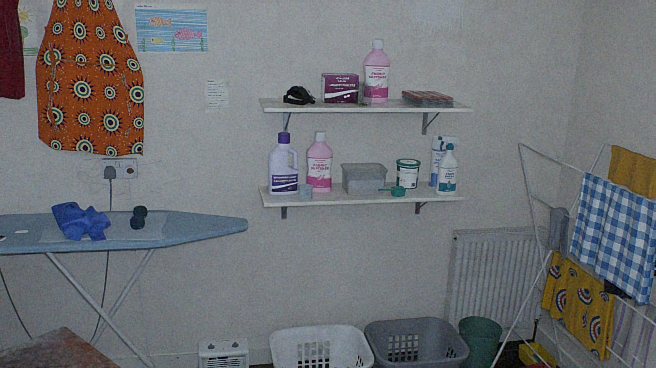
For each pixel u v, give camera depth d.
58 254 2.552
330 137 2.648
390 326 2.870
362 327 2.986
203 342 2.668
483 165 2.849
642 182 2.239
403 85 2.644
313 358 2.967
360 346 2.713
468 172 2.843
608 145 2.449
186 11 2.361
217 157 2.569
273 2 2.421
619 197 1.802
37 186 2.447
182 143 2.520
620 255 1.810
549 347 3.055
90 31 2.236
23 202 2.454
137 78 2.342
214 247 2.692
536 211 2.992
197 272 2.712
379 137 2.695
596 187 1.911
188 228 2.301
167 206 2.589
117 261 2.618
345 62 2.559
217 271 2.731
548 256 2.598
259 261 2.759
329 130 2.637
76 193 2.490
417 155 2.761
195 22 2.381
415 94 2.507
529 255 2.951
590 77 2.689
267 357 2.911
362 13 2.509
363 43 2.550
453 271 2.894
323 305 2.901
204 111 2.498
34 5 2.237
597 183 1.907
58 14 2.196
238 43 2.442
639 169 2.249
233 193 2.634
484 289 2.956
